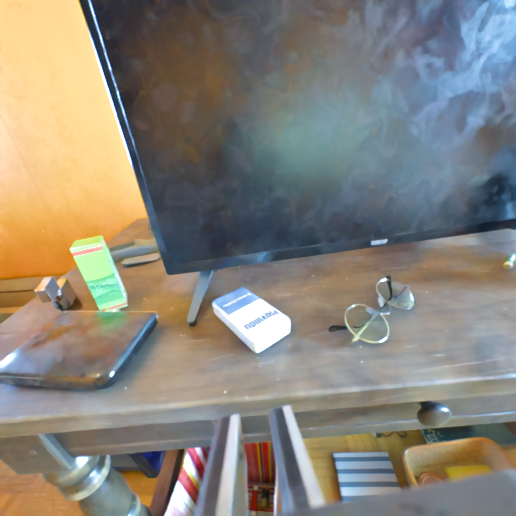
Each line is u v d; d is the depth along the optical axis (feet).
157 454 2.927
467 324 0.995
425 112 1.037
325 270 1.462
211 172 1.064
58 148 2.996
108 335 0.995
